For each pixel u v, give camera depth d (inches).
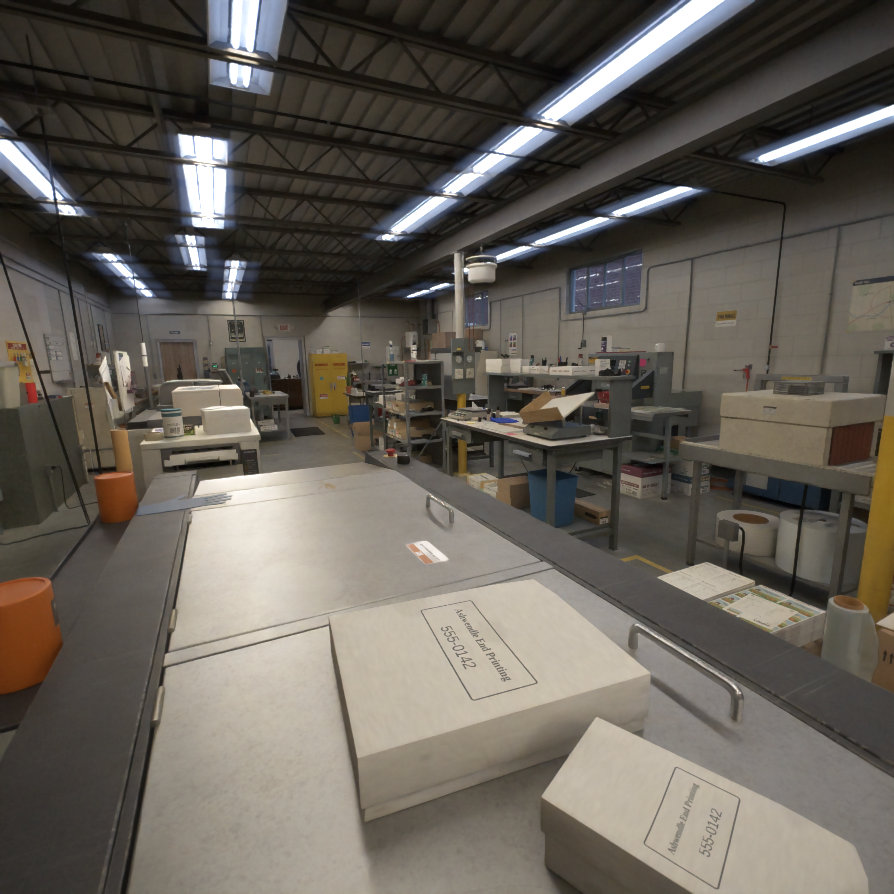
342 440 354.47
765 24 108.50
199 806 16.56
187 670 23.83
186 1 98.38
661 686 21.88
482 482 182.05
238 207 229.61
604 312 287.73
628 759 15.13
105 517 51.71
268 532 42.57
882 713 20.04
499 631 22.06
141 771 18.14
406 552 37.48
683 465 201.23
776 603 93.27
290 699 21.60
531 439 137.47
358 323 515.66
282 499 52.53
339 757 18.41
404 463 68.28
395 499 51.52
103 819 16.20
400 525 43.52
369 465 73.44
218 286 454.22
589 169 145.12
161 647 25.94
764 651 24.25
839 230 177.57
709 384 231.01
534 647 20.75
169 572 34.97
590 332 300.09
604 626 26.74
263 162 178.19
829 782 16.93
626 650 24.55
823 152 174.46
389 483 58.21
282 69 98.04
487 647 20.89
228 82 104.34
